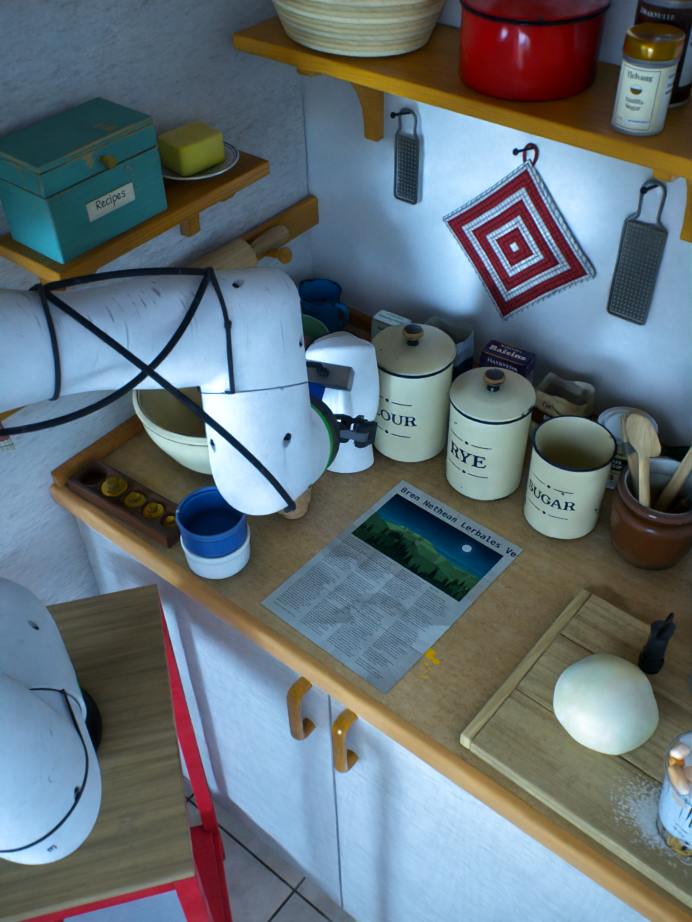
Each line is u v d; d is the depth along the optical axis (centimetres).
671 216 115.4
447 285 146.4
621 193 118.1
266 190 146.5
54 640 95.4
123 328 77.6
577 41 97.7
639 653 109.4
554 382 136.6
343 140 143.8
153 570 126.9
